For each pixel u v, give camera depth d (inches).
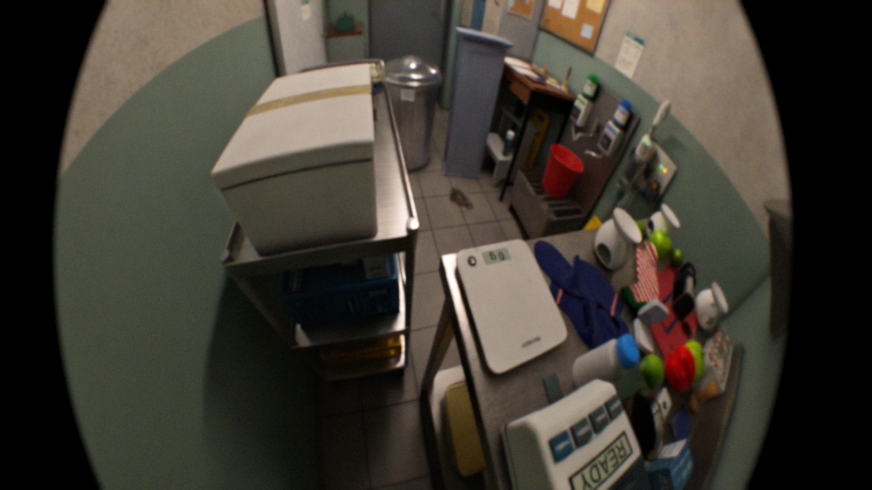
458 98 60.56
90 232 3.34
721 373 8.31
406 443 35.53
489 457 9.71
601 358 9.72
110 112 3.87
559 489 5.48
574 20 44.53
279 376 25.36
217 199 16.14
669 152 28.56
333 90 14.89
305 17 36.85
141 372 6.09
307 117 12.27
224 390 14.13
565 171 49.27
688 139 23.53
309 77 16.98
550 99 51.94
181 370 9.64
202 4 9.89
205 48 11.88
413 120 64.43
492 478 9.37
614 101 39.36
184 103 10.57
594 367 10.08
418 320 48.84
